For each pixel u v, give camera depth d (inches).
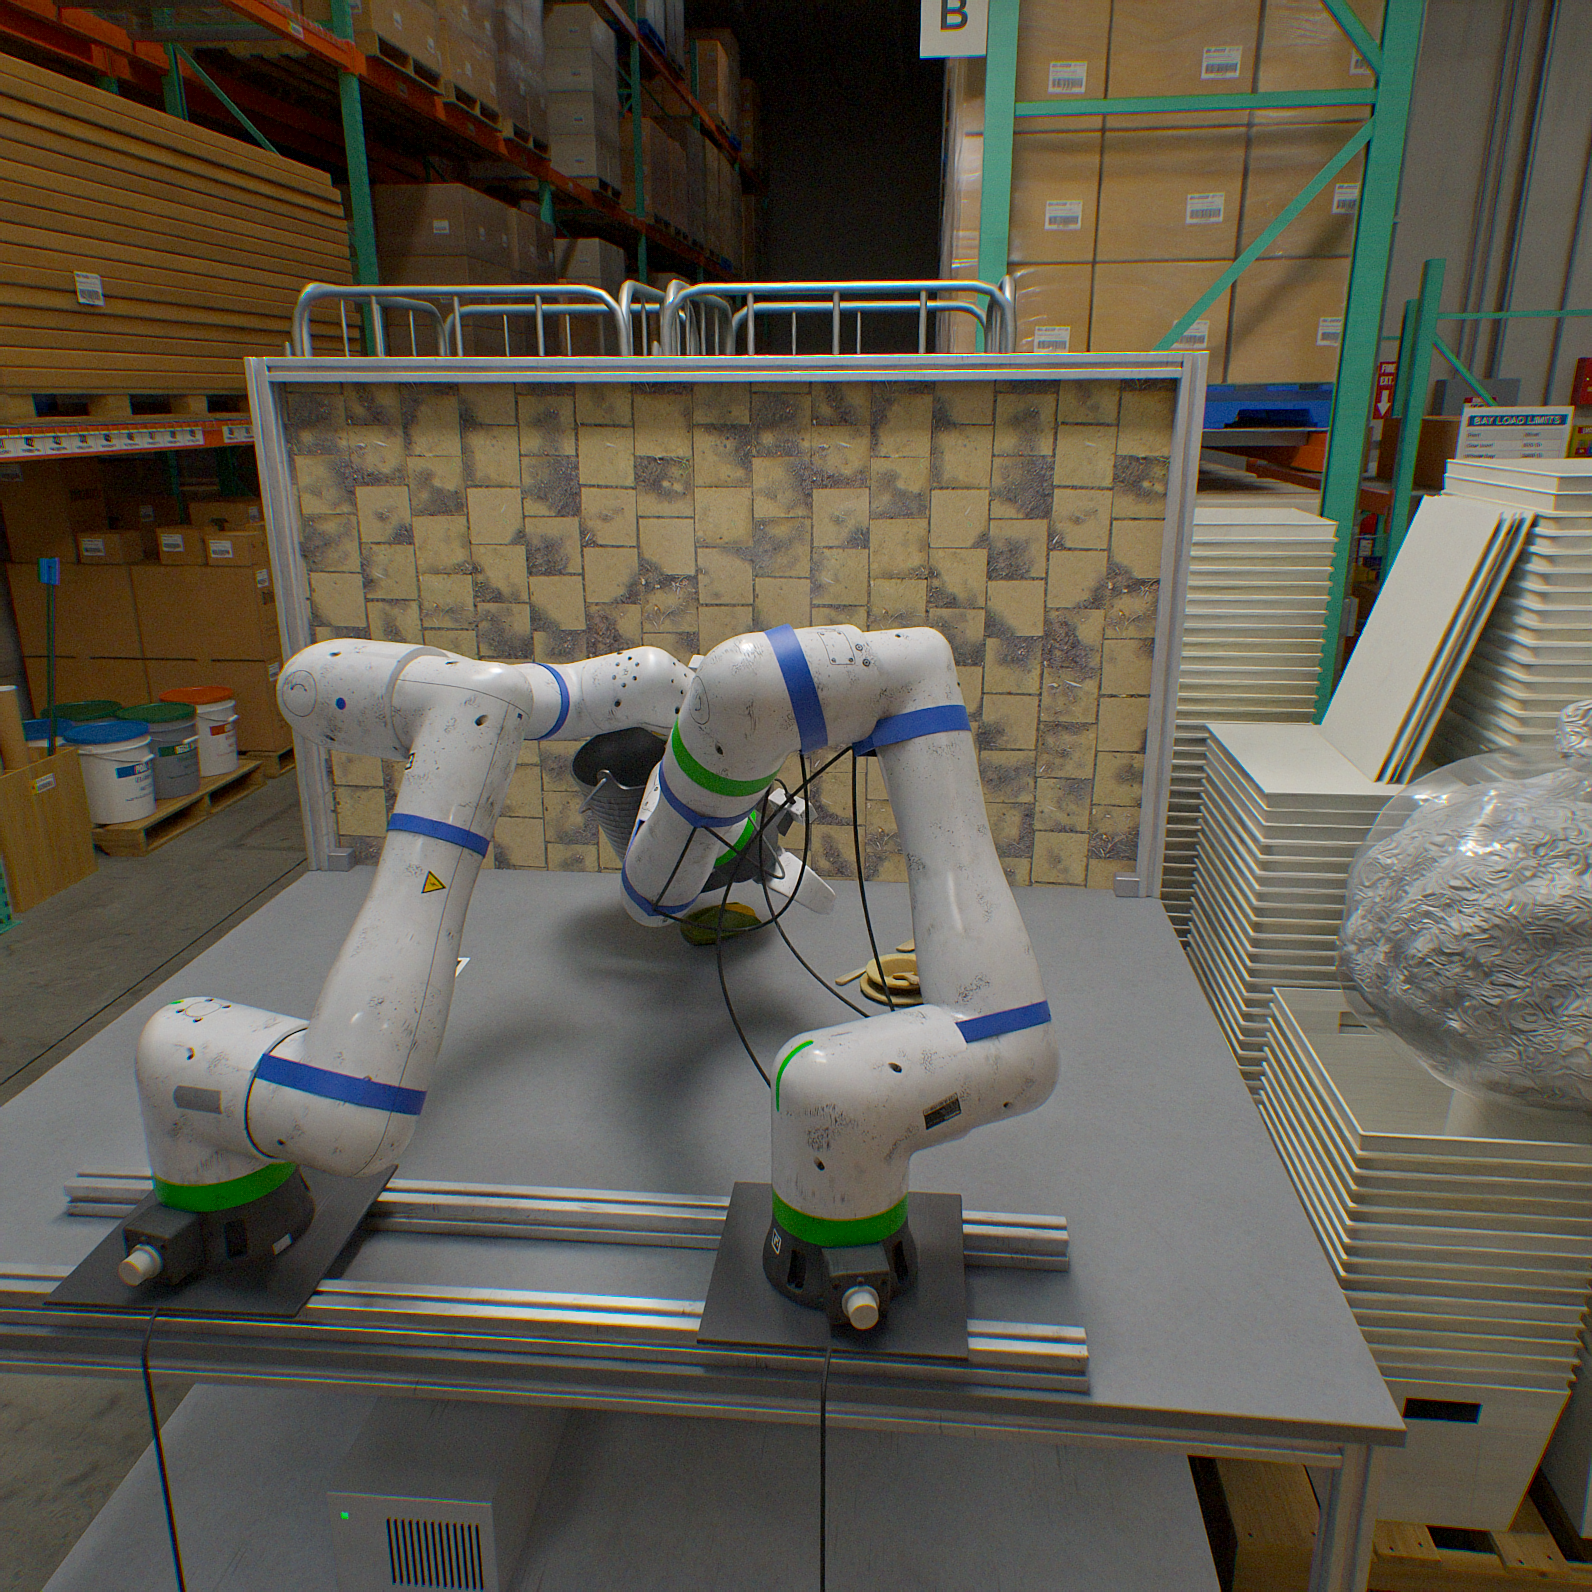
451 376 87.00
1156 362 82.67
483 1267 54.15
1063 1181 59.78
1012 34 133.68
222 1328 50.40
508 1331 49.45
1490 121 264.53
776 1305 49.07
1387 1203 72.07
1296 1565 78.36
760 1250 52.18
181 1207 50.78
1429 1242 72.49
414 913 48.88
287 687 53.74
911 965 79.82
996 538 88.06
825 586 90.20
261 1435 80.67
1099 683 90.29
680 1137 63.39
